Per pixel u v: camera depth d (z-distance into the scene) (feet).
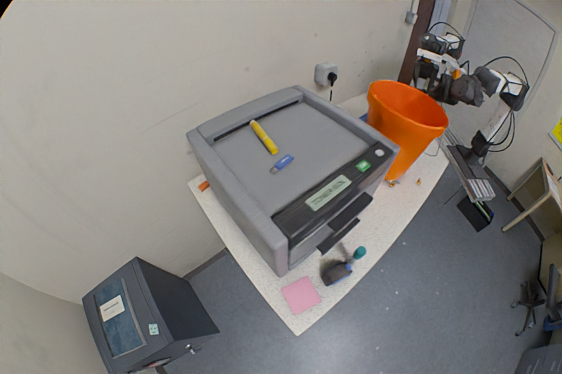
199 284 3.776
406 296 3.580
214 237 3.435
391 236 1.802
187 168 2.083
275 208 1.150
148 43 0.961
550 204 2.980
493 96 3.937
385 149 1.294
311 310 1.460
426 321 3.209
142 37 0.893
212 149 1.423
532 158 3.448
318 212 1.024
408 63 5.296
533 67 1.895
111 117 1.134
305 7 1.483
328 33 1.915
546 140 2.623
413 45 4.686
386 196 2.058
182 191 2.248
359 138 1.495
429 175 2.240
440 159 2.418
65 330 1.163
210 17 1.110
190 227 2.793
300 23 1.620
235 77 1.704
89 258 1.671
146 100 1.278
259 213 1.021
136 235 2.108
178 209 2.388
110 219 1.681
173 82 1.341
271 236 0.953
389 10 2.055
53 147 0.826
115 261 2.052
